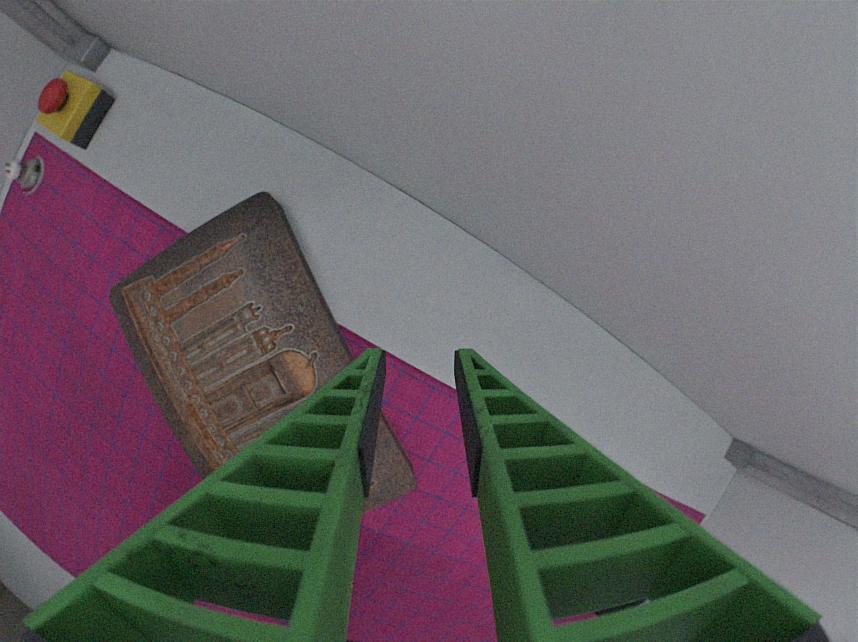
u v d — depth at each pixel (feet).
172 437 1.073
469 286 1.206
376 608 1.285
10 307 0.866
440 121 0.596
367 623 1.289
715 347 0.765
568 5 0.240
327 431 0.217
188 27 0.559
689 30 0.187
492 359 1.247
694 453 1.509
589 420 1.349
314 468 0.183
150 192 0.977
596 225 0.640
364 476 0.203
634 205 0.500
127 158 0.939
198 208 1.021
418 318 1.188
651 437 1.429
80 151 0.883
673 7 0.177
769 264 0.374
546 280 1.192
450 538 1.298
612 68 0.287
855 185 0.168
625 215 0.543
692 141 0.305
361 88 0.603
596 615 1.482
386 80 0.539
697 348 0.858
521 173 0.625
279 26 0.476
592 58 0.290
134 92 0.903
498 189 0.747
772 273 0.383
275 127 1.036
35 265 0.886
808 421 0.674
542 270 1.115
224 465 0.166
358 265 1.137
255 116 1.018
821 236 0.255
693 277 0.566
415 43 0.408
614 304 0.992
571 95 0.364
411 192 1.099
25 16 0.375
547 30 0.286
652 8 0.191
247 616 1.190
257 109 0.996
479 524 1.312
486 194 0.808
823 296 0.321
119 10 0.513
